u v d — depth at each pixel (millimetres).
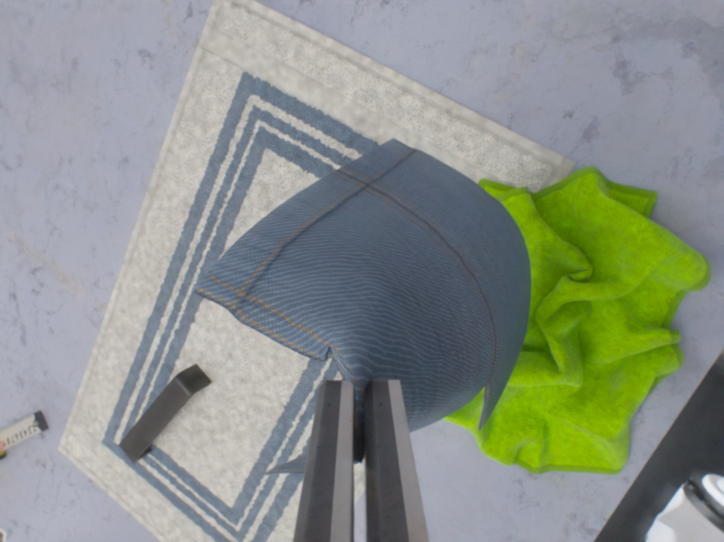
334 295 137
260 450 483
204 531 526
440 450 417
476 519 414
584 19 333
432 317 161
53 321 572
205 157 457
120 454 557
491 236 261
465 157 371
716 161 318
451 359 170
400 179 243
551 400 347
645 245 307
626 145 335
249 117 434
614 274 328
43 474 619
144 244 500
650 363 330
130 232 509
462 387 196
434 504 426
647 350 335
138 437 501
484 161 366
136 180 496
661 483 851
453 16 363
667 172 328
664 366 328
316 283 141
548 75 346
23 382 607
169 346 507
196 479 520
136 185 497
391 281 153
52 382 588
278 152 428
